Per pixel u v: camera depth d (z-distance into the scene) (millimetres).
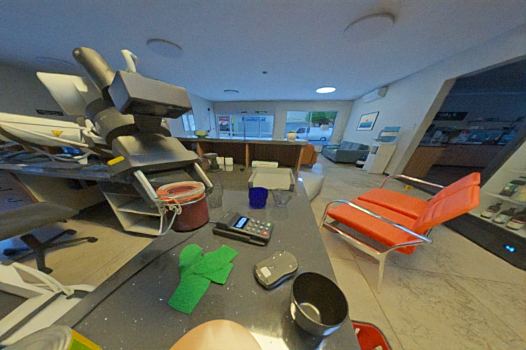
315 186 1881
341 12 1544
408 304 847
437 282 977
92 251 1162
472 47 2085
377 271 1045
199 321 253
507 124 4164
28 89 3369
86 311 263
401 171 3194
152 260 364
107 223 1506
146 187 179
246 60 2648
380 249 1244
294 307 218
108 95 195
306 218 560
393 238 871
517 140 1156
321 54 2388
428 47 2133
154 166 196
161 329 242
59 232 1363
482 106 4076
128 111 162
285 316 262
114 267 1033
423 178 3267
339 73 3142
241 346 166
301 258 383
